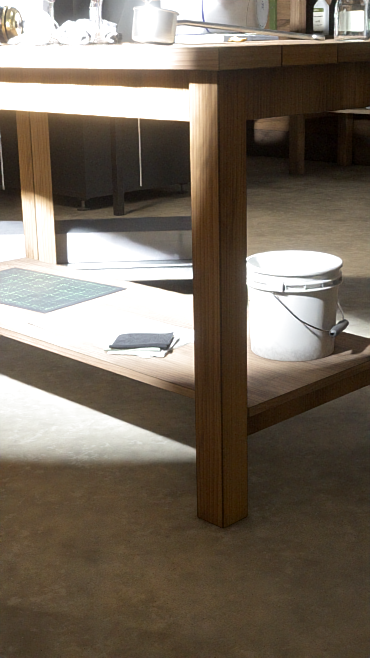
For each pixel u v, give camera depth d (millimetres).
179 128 5567
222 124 1667
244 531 1858
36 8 3159
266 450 2214
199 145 1701
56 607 1625
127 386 2633
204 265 1754
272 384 1972
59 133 5245
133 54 1698
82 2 5021
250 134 7424
